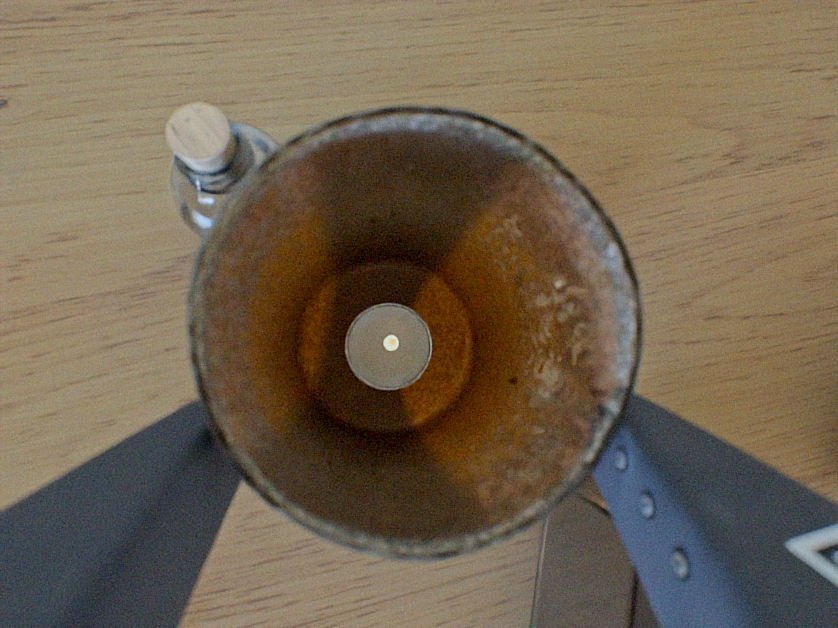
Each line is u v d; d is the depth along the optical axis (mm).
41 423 210
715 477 80
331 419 215
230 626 210
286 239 131
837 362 255
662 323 246
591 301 113
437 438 193
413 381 209
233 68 235
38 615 58
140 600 70
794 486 78
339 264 212
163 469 83
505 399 164
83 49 228
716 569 66
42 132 222
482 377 207
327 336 221
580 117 253
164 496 79
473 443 158
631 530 92
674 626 77
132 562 69
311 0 243
